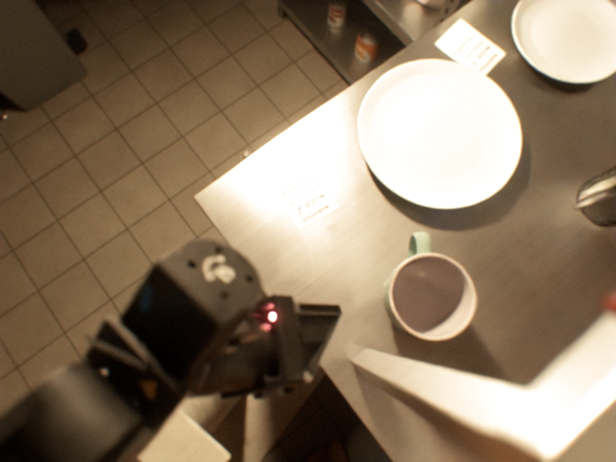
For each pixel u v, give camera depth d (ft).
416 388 0.948
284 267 2.067
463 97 2.284
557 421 0.404
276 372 1.099
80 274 5.141
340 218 2.134
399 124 2.241
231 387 1.045
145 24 6.048
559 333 2.009
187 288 0.760
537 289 2.060
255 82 5.847
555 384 0.463
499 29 2.433
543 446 0.386
